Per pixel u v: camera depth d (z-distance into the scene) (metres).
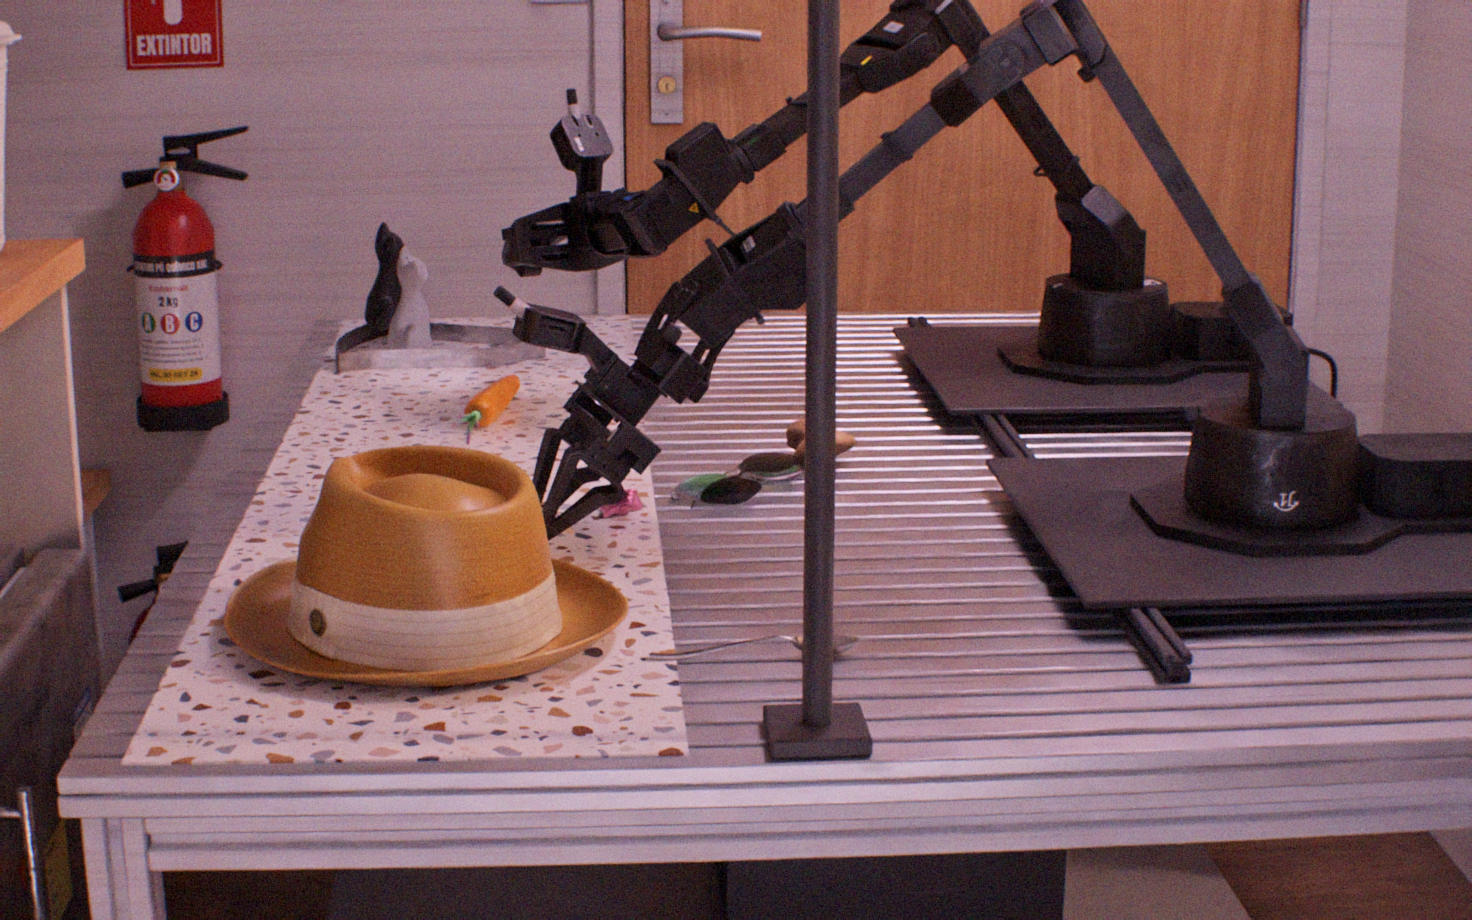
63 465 2.036
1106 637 1.485
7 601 1.839
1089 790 1.288
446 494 1.435
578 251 2.057
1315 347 3.007
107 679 3.058
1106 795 1.301
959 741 1.307
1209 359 2.171
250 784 1.260
